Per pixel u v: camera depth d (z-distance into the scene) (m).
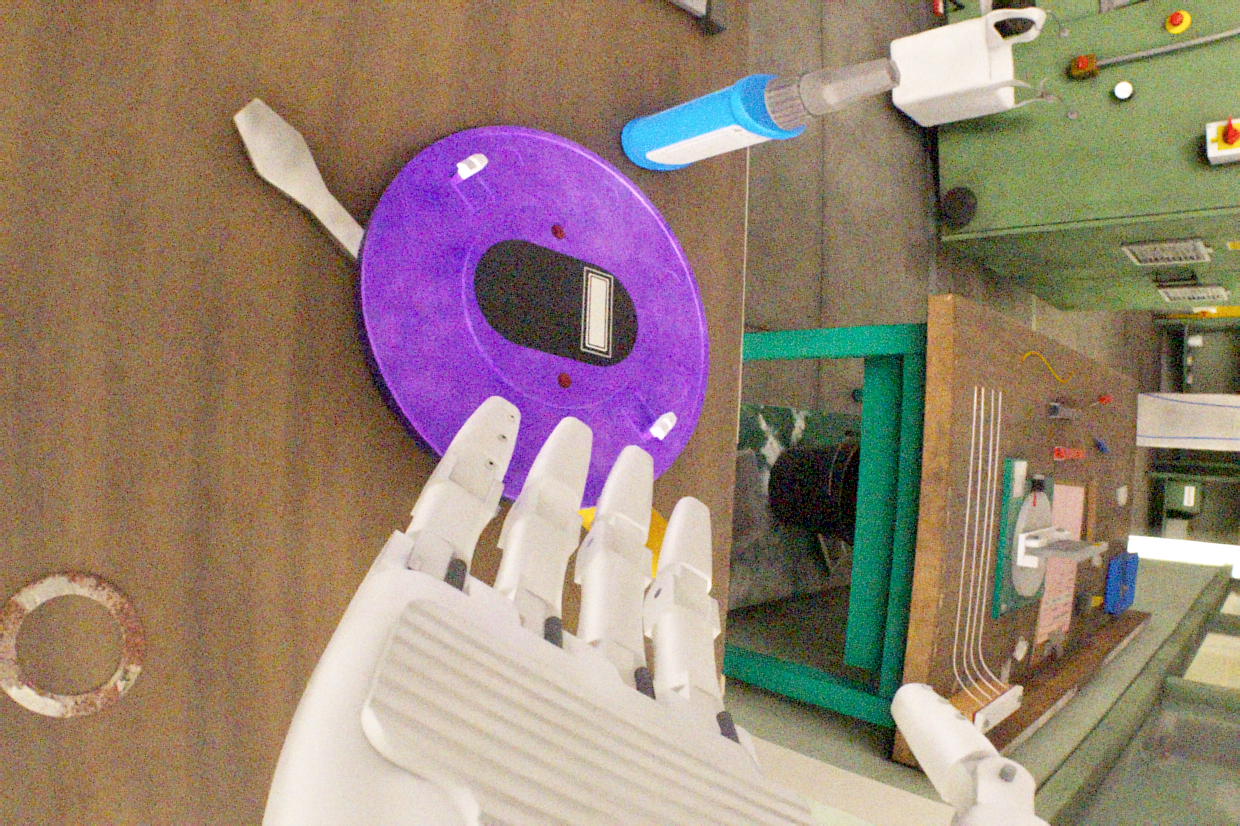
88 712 0.165
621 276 0.255
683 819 0.086
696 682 0.146
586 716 0.093
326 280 0.209
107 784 0.167
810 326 2.086
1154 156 1.867
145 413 0.175
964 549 0.908
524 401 0.223
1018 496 1.007
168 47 0.170
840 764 0.912
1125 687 1.162
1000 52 2.178
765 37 1.920
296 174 0.193
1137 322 5.228
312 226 0.204
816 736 1.008
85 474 0.165
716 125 0.248
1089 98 2.006
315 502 0.210
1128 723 0.993
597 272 0.248
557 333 0.233
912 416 0.939
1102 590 1.487
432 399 0.204
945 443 0.868
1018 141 2.199
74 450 0.163
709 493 0.323
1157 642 1.443
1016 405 1.017
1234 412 4.427
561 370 0.232
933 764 0.134
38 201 0.153
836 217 2.163
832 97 0.225
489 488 0.156
